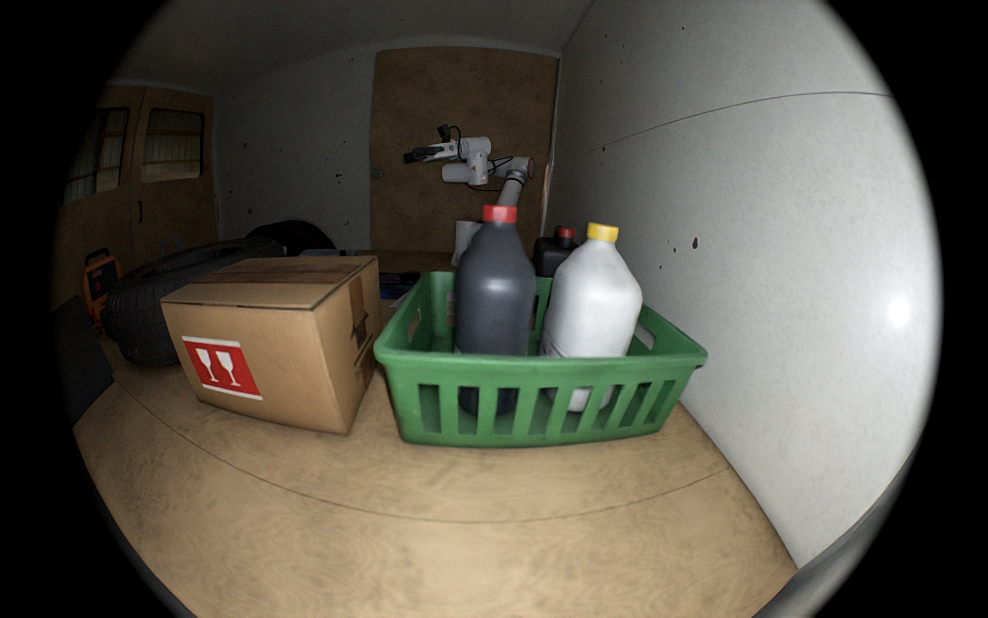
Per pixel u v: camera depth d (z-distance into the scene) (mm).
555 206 1302
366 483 243
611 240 356
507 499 249
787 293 207
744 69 184
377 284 465
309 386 266
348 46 939
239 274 305
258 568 97
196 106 696
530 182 1460
